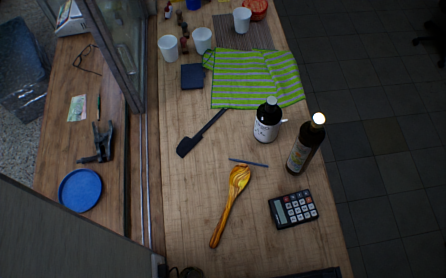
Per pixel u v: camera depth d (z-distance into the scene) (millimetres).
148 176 1018
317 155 1041
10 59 2098
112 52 815
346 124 2201
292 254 901
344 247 905
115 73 906
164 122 1107
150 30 1316
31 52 2120
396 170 2037
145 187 1002
